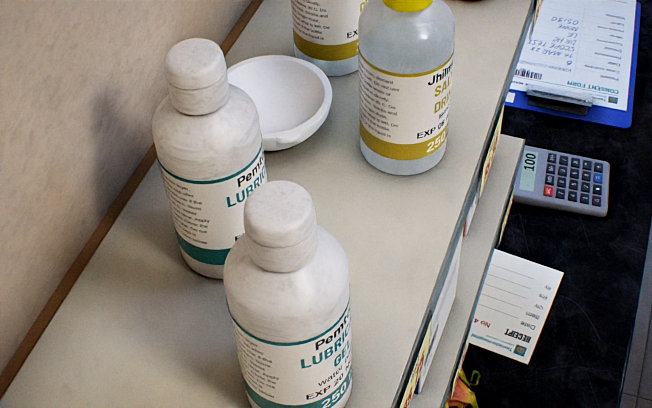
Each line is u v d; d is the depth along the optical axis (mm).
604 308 1112
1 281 467
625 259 1162
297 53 638
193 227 487
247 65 607
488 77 628
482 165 591
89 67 502
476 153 580
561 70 1410
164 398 470
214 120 445
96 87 515
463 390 990
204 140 443
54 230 507
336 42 610
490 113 604
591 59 1426
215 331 497
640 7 1518
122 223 553
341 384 439
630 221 1204
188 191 465
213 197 466
